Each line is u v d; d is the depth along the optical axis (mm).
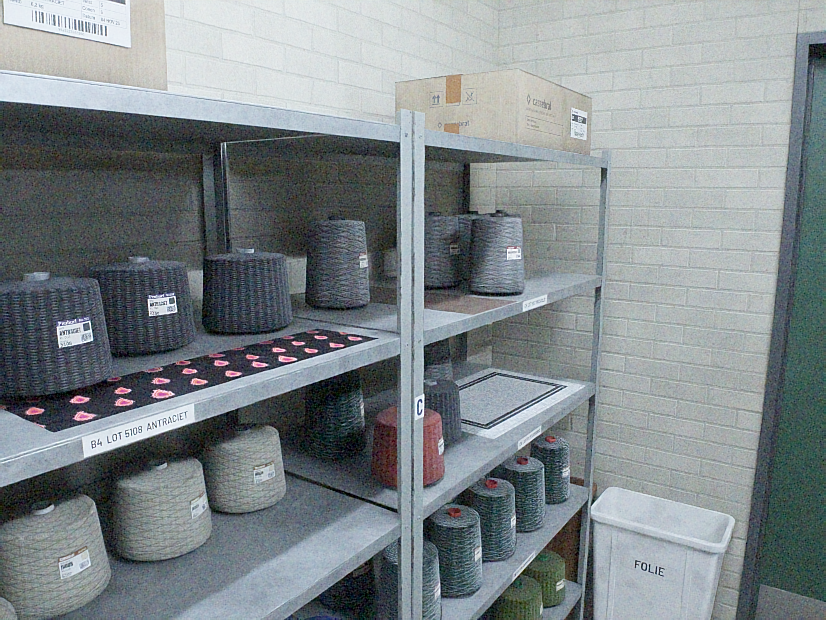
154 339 1090
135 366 1045
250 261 1243
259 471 1350
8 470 674
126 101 743
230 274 1239
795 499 2435
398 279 1283
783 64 2116
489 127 1704
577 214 2620
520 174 2738
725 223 2302
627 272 2538
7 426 764
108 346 942
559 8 2530
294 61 1767
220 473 1340
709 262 2354
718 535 2435
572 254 2659
